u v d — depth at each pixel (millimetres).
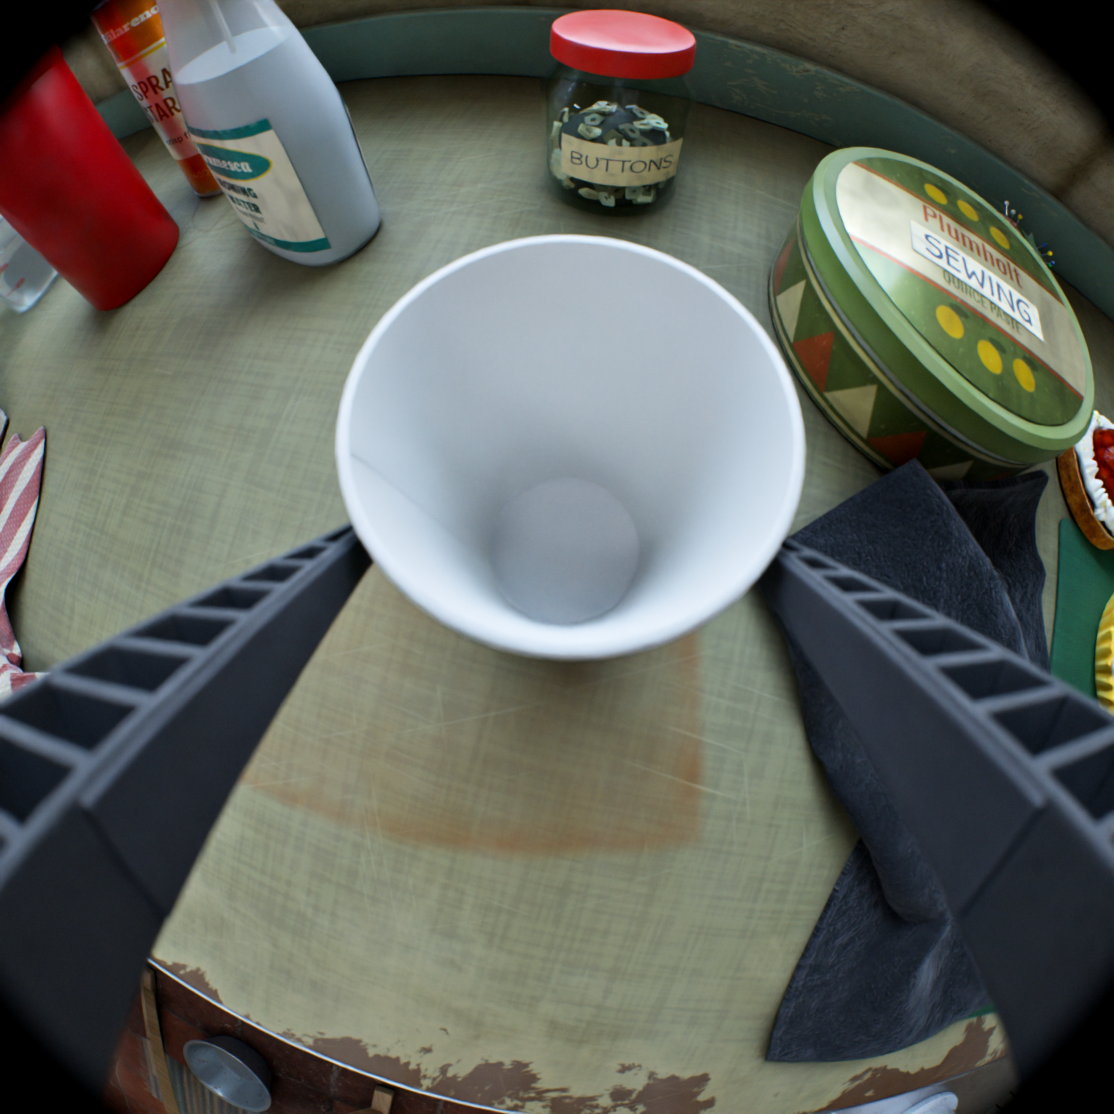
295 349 212
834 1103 130
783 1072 139
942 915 130
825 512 193
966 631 53
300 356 211
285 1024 147
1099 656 169
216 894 161
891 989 128
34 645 183
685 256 221
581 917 162
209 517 195
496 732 178
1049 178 178
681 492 140
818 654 68
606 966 157
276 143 141
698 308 95
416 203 231
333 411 204
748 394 96
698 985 154
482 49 240
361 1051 145
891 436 176
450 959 158
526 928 161
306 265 223
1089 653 175
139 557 192
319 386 207
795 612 77
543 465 179
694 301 94
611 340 118
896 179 158
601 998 154
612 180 199
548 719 178
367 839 169
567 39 136
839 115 222
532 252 93
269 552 192
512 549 185
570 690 181
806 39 187
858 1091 130
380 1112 761
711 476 119
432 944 160
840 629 62
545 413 150
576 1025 151
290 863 166
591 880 166
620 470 170
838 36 173
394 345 92
